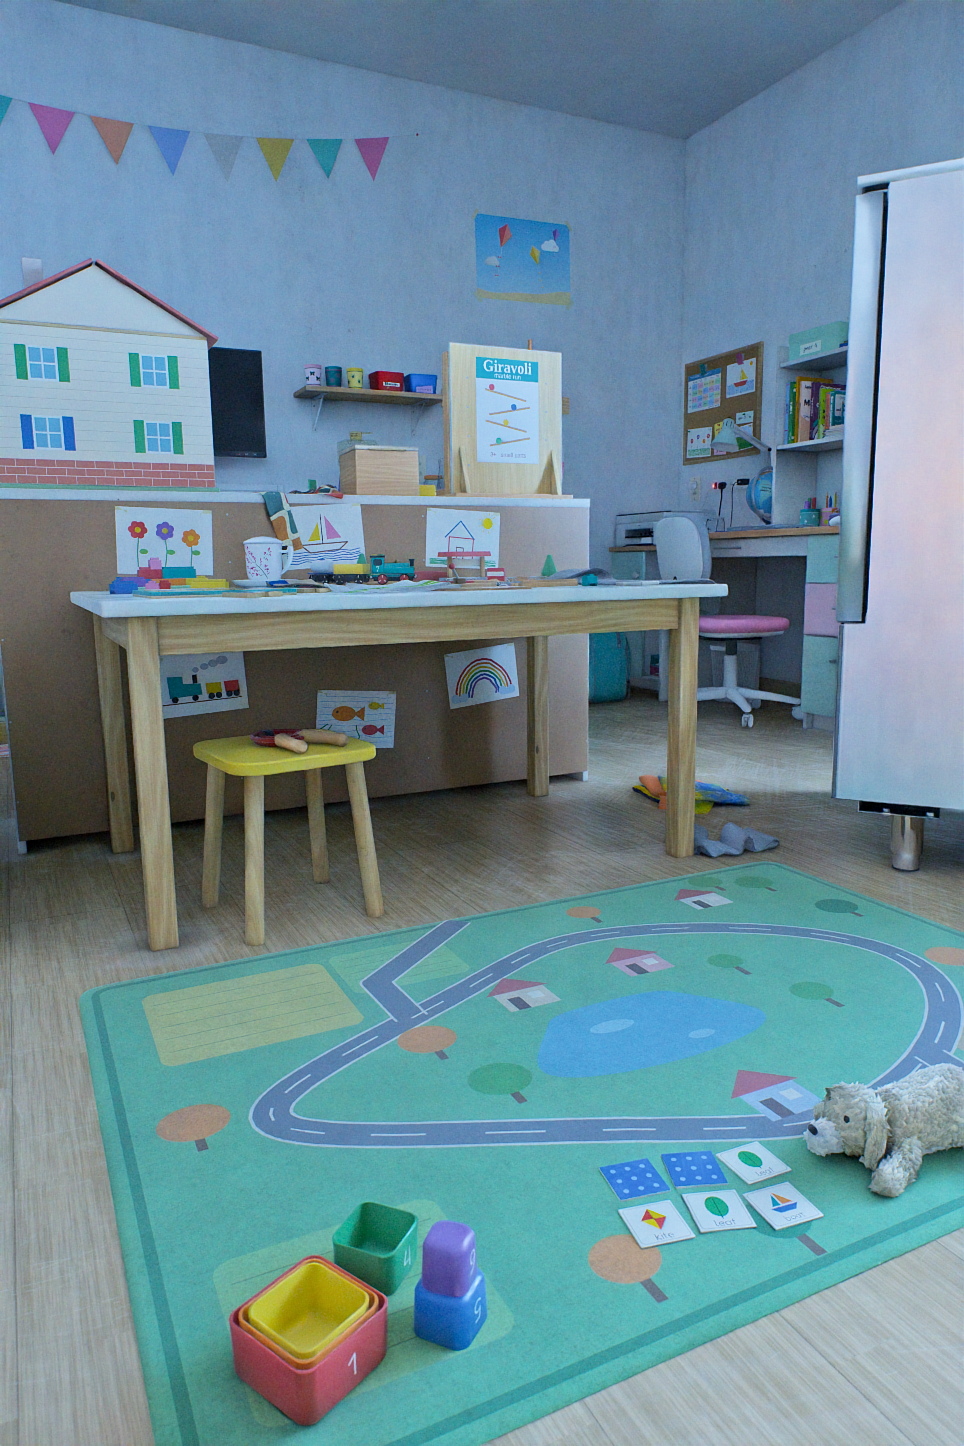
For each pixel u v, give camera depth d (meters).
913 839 1.945
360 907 1.800
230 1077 1.200
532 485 2.690
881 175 1.763
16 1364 0.778
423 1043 1.278
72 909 1.812
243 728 2.345
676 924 1.683
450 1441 0.700
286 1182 0.994
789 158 4.215
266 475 4.141
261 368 3.952
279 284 4.054
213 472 2.255
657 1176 0.992
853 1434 0.705
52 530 2.101
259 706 2.354
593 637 4.301
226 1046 1.277
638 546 4.688
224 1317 0.817
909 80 3.653
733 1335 0.796
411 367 4.355
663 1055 1.238
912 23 3.622
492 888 1.895
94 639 2.169
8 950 1.621
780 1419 0.718
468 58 4.008
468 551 2.338
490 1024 1.328
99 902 1.847
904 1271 0.865
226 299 3.971
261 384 3.961
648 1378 0.755
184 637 1.566
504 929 1.671
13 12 3.516
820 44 3.940
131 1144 1.064
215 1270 0.872
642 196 4.747
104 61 3.662
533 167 4.477
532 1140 1.060
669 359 4.946
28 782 2.151
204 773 2.319
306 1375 0.700
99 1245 0.912
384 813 2.477
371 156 4.133
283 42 3.867
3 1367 0.775
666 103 4.426
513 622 1.826
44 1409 0.736
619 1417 0.722
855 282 1.813
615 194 4.681
